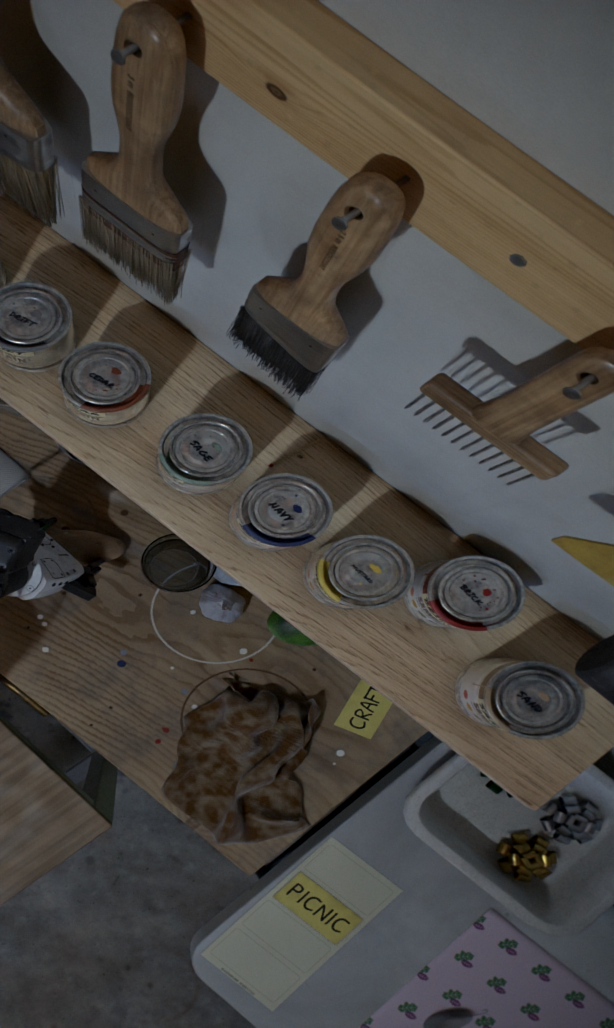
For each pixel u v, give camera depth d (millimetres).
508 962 1196
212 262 682
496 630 834
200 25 411
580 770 819
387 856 1212
